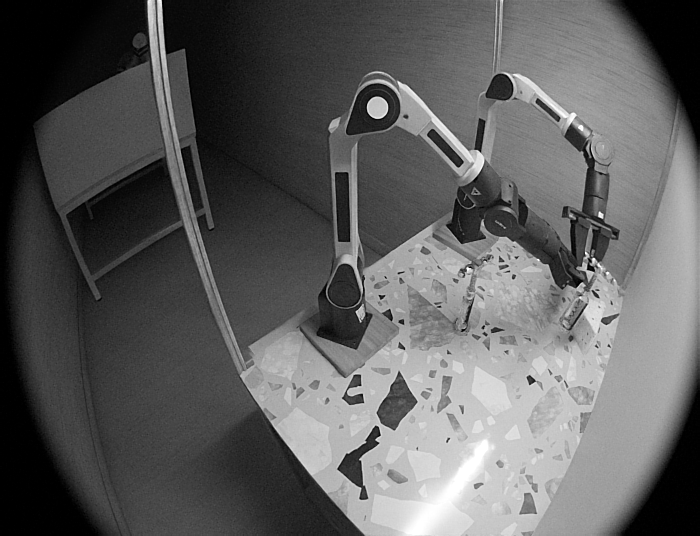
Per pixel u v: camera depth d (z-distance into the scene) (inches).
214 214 114.14
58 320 52.11
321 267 90.67
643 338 14.34
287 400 21.96
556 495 14.70
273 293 83.31
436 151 16.74
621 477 7.79
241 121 132.13
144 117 71.08
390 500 16.63
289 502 45.67
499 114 50.62
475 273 22.78
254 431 55.52
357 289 21.44
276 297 82.24
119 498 39.23
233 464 50.02
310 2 70.92
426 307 28.48
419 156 69.37
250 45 101.82
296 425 20.53
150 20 9.39
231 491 46.01
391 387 22.76
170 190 133.72
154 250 98.76
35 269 45.15
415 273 31.80
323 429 20.36
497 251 34.26
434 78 57.34
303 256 94.37
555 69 38.49
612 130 35.18
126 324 73.52
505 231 18.89
